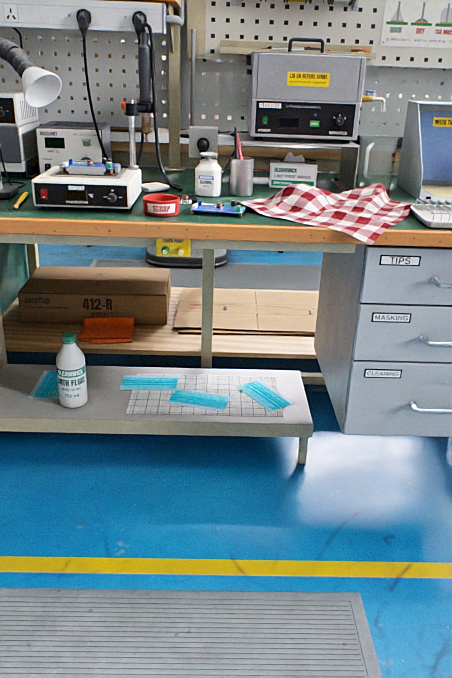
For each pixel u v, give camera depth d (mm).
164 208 1248
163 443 1887
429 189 1620
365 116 1804
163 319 2290
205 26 1652
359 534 1549
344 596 1361
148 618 1290
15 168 1586
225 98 1777
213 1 1628
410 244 1229
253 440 1919
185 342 2163
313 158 1852
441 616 1325
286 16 1646
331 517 1604
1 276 2364
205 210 1282
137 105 1441
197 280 3293
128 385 1919
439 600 1365
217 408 1809
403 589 1390
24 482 1690
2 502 1612
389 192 1598
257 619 1297
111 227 1205
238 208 1280
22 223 1199
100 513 1586
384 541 1530
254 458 1832
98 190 1253
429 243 1229
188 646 1230
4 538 1492
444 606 1350
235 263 3597
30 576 1386
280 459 1832
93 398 1842
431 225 1247
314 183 1587
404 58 1692
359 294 1327
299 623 1291
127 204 1266
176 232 1211
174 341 2167
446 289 1307
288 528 1560
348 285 1432
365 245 1283
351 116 1500
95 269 2486
